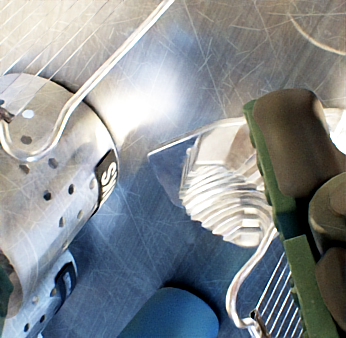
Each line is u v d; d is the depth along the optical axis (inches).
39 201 17.88
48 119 18.72
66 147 18.68
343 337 4.23
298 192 5.11
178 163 19.16
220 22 16.27
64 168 18.51
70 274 23.72
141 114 18.92
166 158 19.23
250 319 13.41
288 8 15.37
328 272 4.51
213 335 22.23
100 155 19.42
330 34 15.32
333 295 4.37
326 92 16.20
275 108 5.85
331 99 16.26
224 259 20.92
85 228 22.77
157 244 21.77
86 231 22.84
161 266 22.31
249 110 6.05
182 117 18.40
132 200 21.07
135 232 21.87
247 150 17.31
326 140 5.53
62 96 19.20
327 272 4.51
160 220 21.07
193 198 18.55
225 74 17.06
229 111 17.66
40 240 17.88
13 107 18.73
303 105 5.81
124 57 18.03
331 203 4.87
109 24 17.61
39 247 17.90
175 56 17.36
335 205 4.84
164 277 22.58
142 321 21.54
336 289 4.39
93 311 25.38
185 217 20.55
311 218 4.88
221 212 18.78
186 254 21.49
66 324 26.64
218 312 22.49
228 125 17.68
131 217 21.53
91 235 22.86
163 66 17.69
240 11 15.90
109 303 24.68
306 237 4.81
